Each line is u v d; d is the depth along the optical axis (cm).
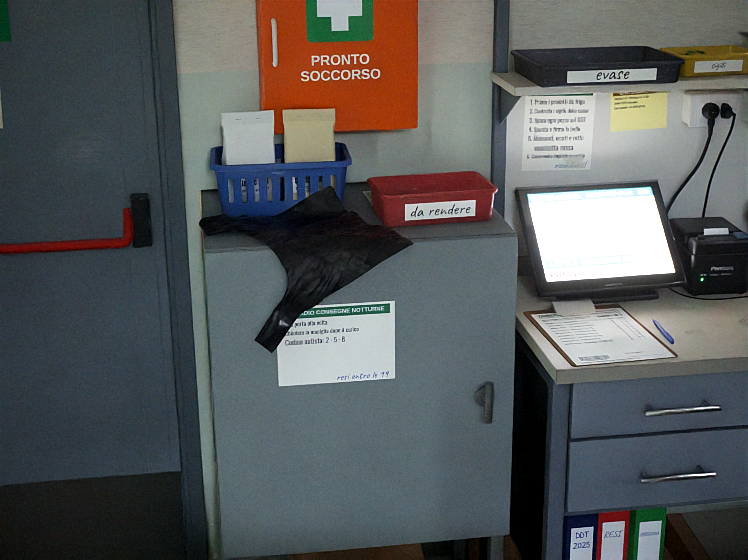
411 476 255.2
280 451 248.8
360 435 250.3
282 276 236.6
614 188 283.4
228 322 238.0
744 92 285.9
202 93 269.5
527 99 279.4
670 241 278.4
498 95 276.1
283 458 249.4
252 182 252.3
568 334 254.9
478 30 274.0
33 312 306.6
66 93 290.2
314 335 241.5
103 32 286.9
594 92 259.4
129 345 313.2
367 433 250.4
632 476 249.5
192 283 283.5
